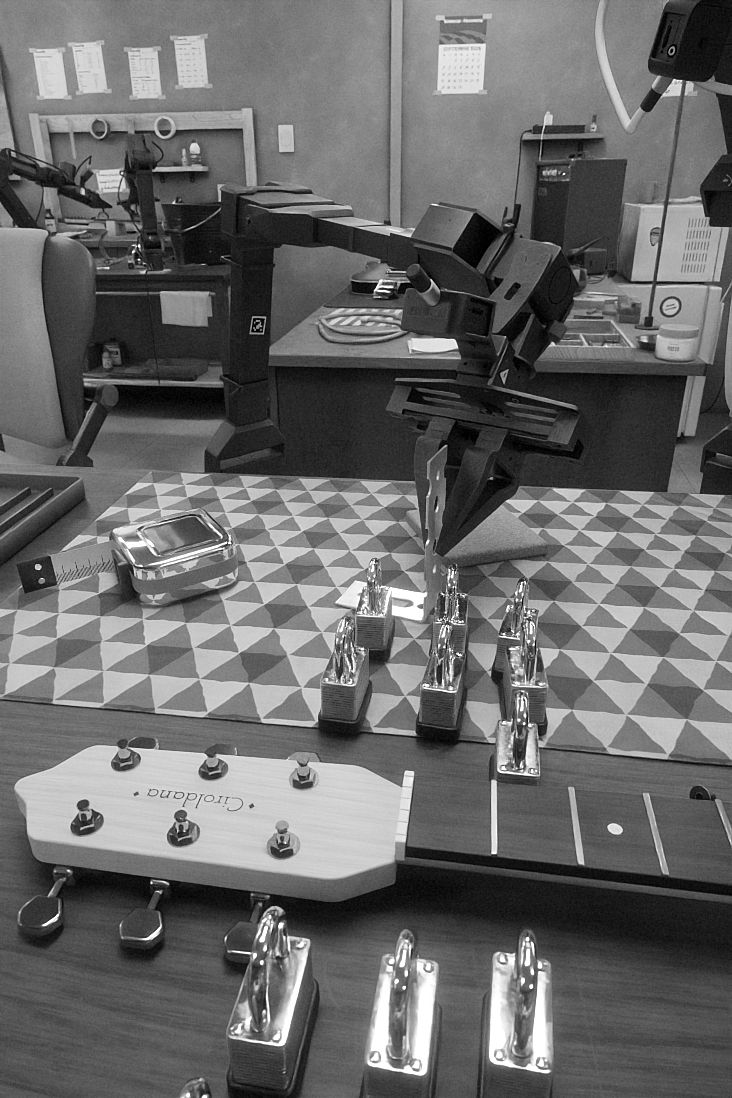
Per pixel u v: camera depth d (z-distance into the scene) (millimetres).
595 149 3601
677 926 325
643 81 3459
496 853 313
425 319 469
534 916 330
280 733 441
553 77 3504
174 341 4306
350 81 3631
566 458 517
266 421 915
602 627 537
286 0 3530
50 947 319
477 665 497
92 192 3002
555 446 504
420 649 515
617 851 315
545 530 684
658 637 525
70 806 354
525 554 630
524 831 325
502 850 316
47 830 341
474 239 573
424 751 425
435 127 3661
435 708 423
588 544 658
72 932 326
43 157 3962
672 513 716
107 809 352
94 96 3826
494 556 622
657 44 551
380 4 3483
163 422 3988
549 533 678
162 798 358
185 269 2925
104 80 3787
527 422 554
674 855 312
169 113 3786
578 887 343
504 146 3651
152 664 502
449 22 3472
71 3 3666
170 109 3799
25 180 4051
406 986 239
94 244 3651
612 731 437
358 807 351
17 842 370
